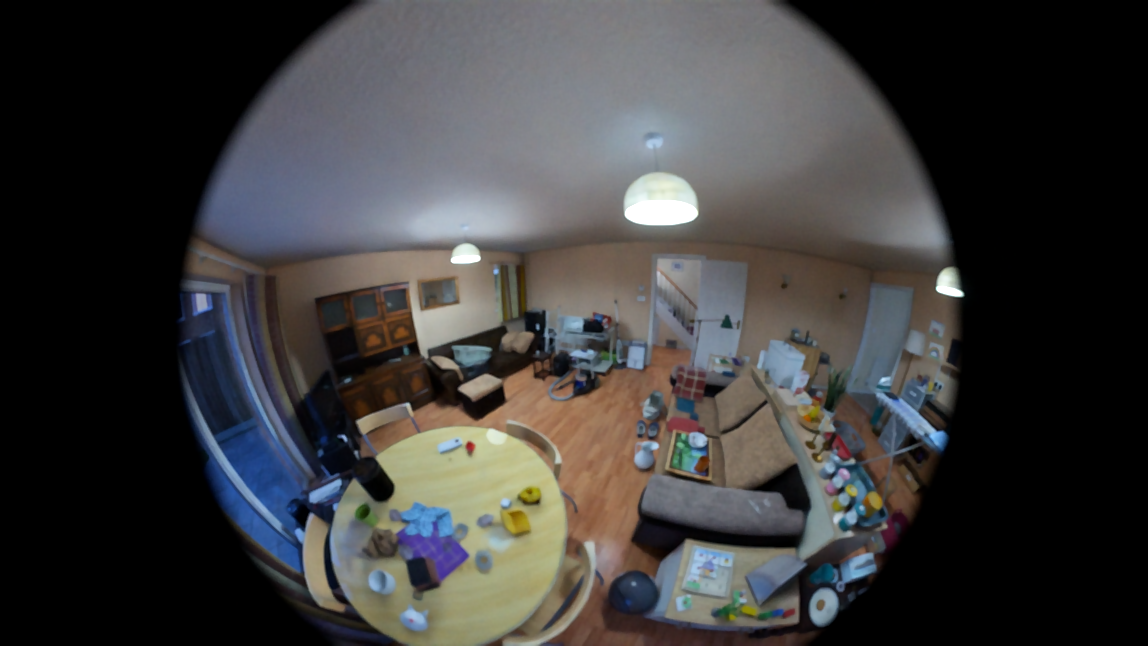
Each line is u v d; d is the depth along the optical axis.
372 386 1.708
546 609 0.325
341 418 1.185
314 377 1.230
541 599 0.278
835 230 0.681
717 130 0.420
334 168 0.323
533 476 0.814
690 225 1.875
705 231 2.017
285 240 0.484
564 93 0.370
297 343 1.031
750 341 2.532
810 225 0.854
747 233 1.693
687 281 4.651
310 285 1.138
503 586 0.308
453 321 3.202
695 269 4.461
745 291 2.337
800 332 1.982
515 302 4.418
